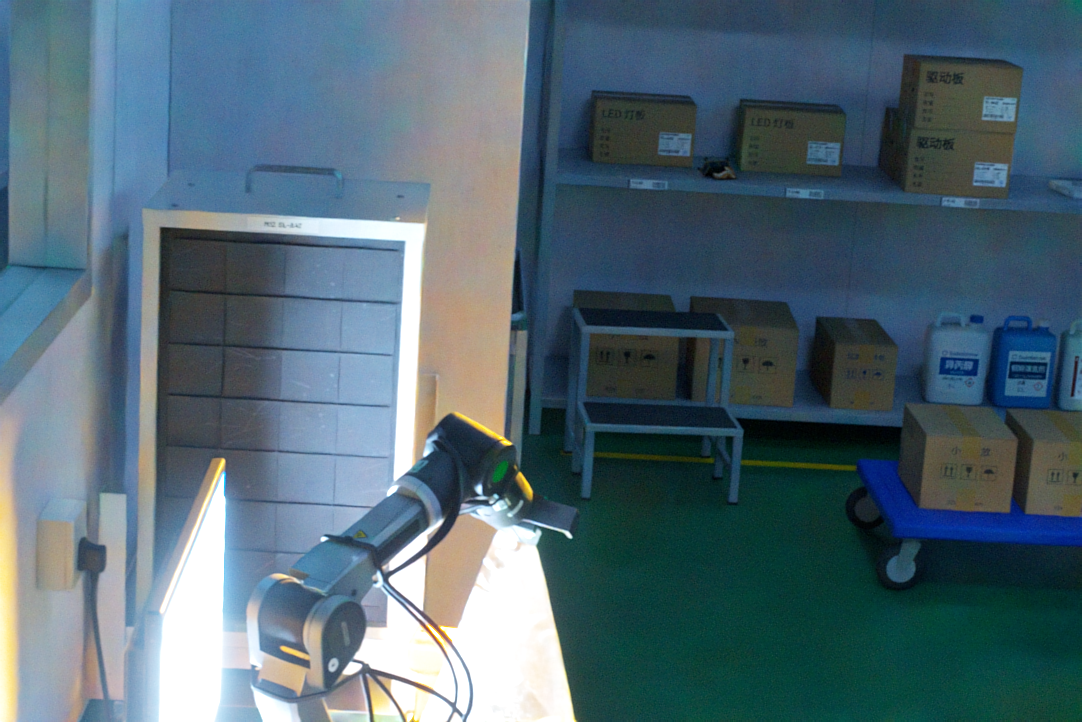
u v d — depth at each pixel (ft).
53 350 8.554
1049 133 24.493
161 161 11.295
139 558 9.634
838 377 23.303
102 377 9.780
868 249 24.754
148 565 9.642
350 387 9.550
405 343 9.436
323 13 11.364
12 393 7.802
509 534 7.704
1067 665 17.542
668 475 22.007
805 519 20.872
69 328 8.881
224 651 9.631
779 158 23.477
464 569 12.069
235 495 9.652
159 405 9.552
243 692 10.143
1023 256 24.808
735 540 20.126
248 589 9.752
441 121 11.504
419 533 6.853
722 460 21.593
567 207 24.578
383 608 9.785
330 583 6.542
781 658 17.319
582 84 24.267
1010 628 18.297
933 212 24.672
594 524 20.330
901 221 24.689
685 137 23.407
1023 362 23.742
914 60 22.695
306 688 6.544
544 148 24.206
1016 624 18.400
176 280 9.427
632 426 20.900
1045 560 20.105
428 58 11.427
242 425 9.580
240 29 11.374
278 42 11.393
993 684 17.050
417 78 11.450
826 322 24.169
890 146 23.802
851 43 24.222
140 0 10.285
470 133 11.521
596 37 24.152
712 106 24.351
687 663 17.094
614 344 23.127
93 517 9.736
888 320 24.947
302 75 11.435
